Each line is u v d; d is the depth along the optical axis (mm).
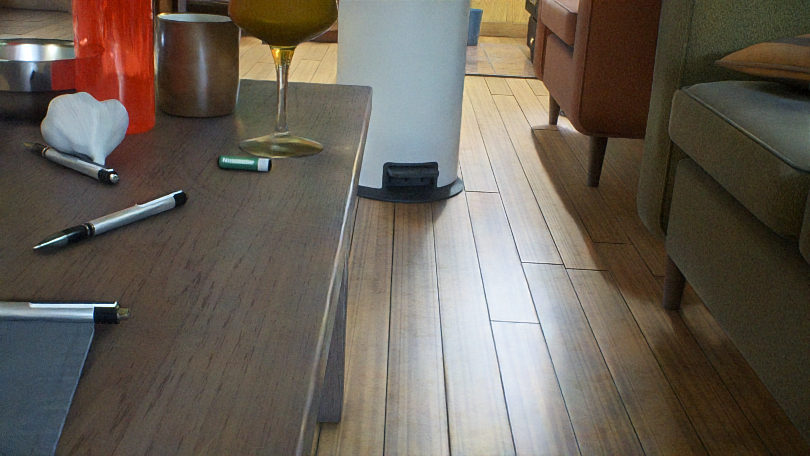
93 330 500
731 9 1458
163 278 578
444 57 2186
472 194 2311
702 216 1377
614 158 2725
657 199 1576
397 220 2092
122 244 628
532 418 1312
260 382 462
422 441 1240
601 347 1539
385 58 2158
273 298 558
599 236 2062
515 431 1277
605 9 2238
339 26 2242
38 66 904
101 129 777
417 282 1757
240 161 806
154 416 427
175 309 536
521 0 5071
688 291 1791
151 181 765
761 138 1142
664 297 1704
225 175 793
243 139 912
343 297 1214
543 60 2987
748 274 1190
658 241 2053
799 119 1154
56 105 769
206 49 960
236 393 450
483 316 1627
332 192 765
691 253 1418
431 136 2231
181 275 584
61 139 776
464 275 1802
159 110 1009
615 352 1524
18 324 499
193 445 406
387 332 1547
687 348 1553
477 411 1321
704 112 1308
